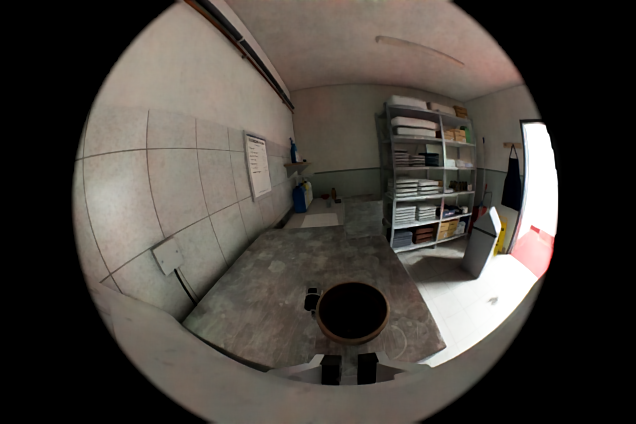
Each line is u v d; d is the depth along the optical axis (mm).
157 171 220
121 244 98
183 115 284
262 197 849
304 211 1471
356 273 358
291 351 162
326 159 1938
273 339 186
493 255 875
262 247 558
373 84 1540
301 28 564
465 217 1763
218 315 224
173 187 280
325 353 155
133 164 140
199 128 364
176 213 288
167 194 258
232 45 396
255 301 285
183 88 244
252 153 758
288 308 267
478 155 1329
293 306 272
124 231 113
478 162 1366
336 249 493
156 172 217
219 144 487
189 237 326
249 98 702
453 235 1590
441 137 1257
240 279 365
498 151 830
